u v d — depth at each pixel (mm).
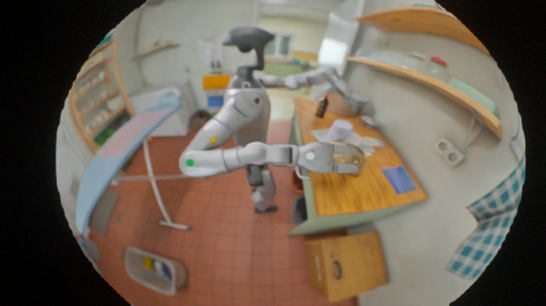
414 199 390
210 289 540
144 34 573
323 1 717
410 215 474
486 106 91
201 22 815
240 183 1299
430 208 381
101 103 616
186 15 632
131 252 410
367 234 629
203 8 623
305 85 471
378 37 558
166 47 866
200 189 1173
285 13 2150
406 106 528
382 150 593
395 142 623
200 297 455
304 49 3573
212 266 694
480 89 134
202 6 586
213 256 758
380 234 631
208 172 240
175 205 994
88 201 151
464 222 208
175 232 816
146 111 651
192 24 798
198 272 625
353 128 713
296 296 601
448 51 185
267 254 847
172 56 1114
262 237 946
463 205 237
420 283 232
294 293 621
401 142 582
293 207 924
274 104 2855
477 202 106
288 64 3597
